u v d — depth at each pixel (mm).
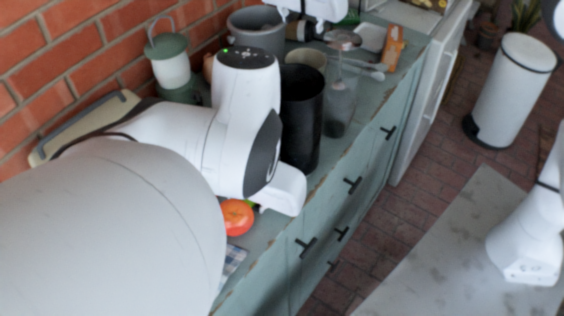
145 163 149
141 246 108
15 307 63
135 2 667
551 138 1886
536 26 2876
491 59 2452
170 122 363
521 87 1523
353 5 1156
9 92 518
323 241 1014
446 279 732
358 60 903
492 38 2413
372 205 1638
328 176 698
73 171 117
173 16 770
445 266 753
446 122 1994
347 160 818
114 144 168
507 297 688
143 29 718
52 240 84
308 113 561
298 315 1309
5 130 537
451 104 2100
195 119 367
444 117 2022
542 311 653
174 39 673
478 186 898
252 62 385
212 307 523
